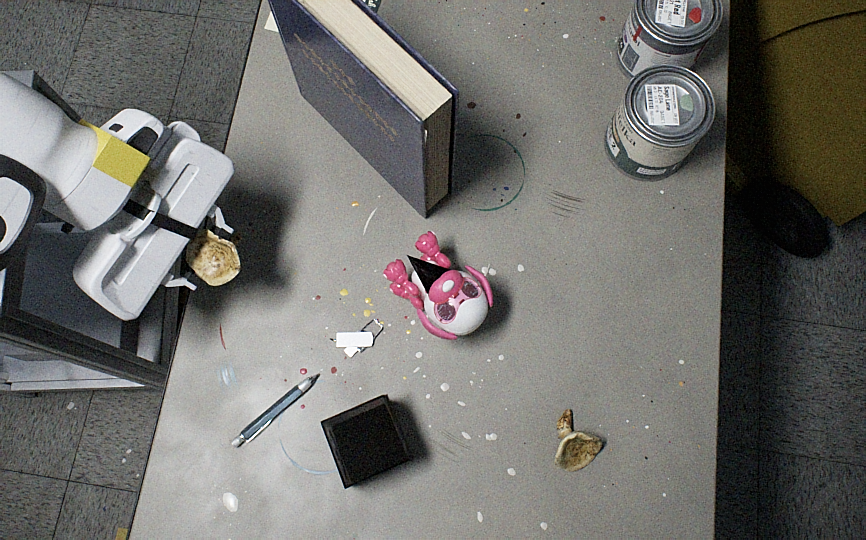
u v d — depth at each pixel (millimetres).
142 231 827
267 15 1160
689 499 928
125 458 1851
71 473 1844
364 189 1067
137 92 2159
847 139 1558
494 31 1138
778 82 1625
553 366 982
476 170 1070
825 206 1747
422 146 815
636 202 1047
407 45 790
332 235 1048
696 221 1036
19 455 1862
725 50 1114
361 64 785
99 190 759
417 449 957
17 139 702
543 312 1005
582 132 1082
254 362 997
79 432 1874
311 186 1071
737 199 2000
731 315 1907
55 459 1856
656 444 949
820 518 1756
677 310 999
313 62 925
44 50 2212
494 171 1068
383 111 836
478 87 1110
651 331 992
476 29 1140
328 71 900
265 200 1067
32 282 1737
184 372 997
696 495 929
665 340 988
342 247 1042
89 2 2258
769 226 1911
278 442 965
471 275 1023
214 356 1002
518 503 933
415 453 955
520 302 1010
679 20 997
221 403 983
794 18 1451
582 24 1136
